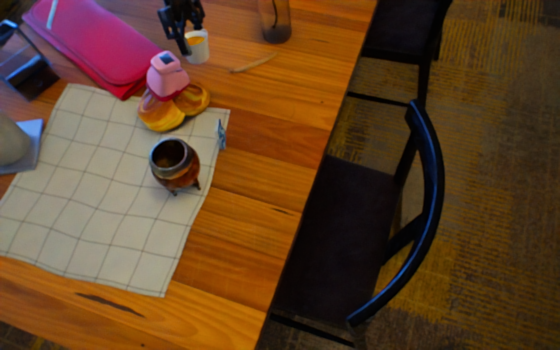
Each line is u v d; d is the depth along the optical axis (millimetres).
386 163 1667
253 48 1001
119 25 1031
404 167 1038
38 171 884
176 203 827
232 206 816
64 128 931
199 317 724
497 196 1571
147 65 961
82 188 857
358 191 1112
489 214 1541
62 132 926
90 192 852
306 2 1060
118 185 855
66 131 927
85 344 717
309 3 1058
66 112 951
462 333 1364
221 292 741
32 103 971
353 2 1048
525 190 1574
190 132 902
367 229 1063
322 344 1378
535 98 1758
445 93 1802
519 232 1503
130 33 1017
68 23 1036
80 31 1021
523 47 1887
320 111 904
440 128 1724
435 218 771
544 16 1962
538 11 1979
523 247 1477
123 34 1014
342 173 1141
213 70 978
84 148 902
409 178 1630
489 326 1368
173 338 711
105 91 971
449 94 1798
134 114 935
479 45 1910
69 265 783
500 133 1693
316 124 890
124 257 783
